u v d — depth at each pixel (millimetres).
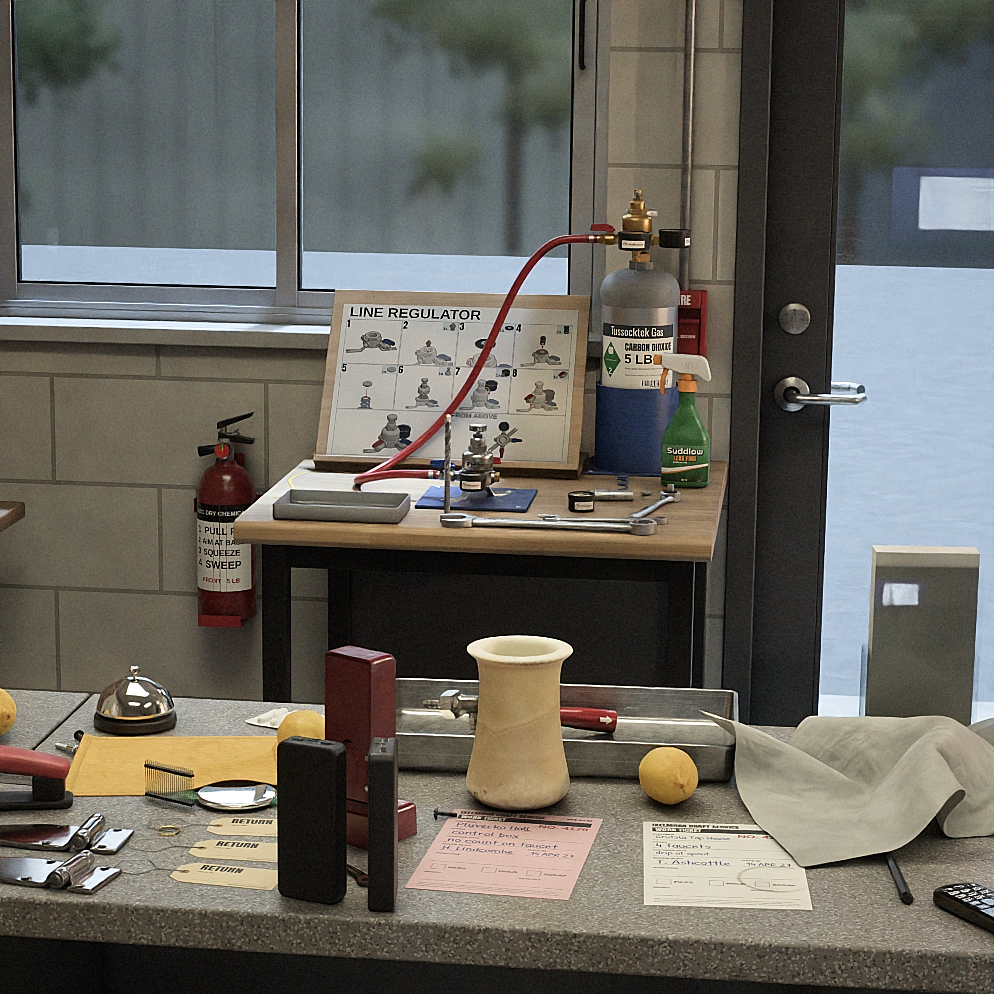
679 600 3811
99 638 4611
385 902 2007
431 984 2613
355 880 2084
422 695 2573
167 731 2511
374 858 2000
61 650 4626
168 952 2645
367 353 4310
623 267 4353
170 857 2135
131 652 4609
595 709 2503
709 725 2543
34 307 4594
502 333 4300
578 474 4192
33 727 2518
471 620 4439
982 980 1940
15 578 4610
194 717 2562
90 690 4634
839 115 4410
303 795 2017
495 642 2295
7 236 4617
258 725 2536
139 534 4562
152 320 4561
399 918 1998
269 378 4474
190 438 4515
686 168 4282
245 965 2636
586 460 4341
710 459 4399
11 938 2330
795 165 4433
